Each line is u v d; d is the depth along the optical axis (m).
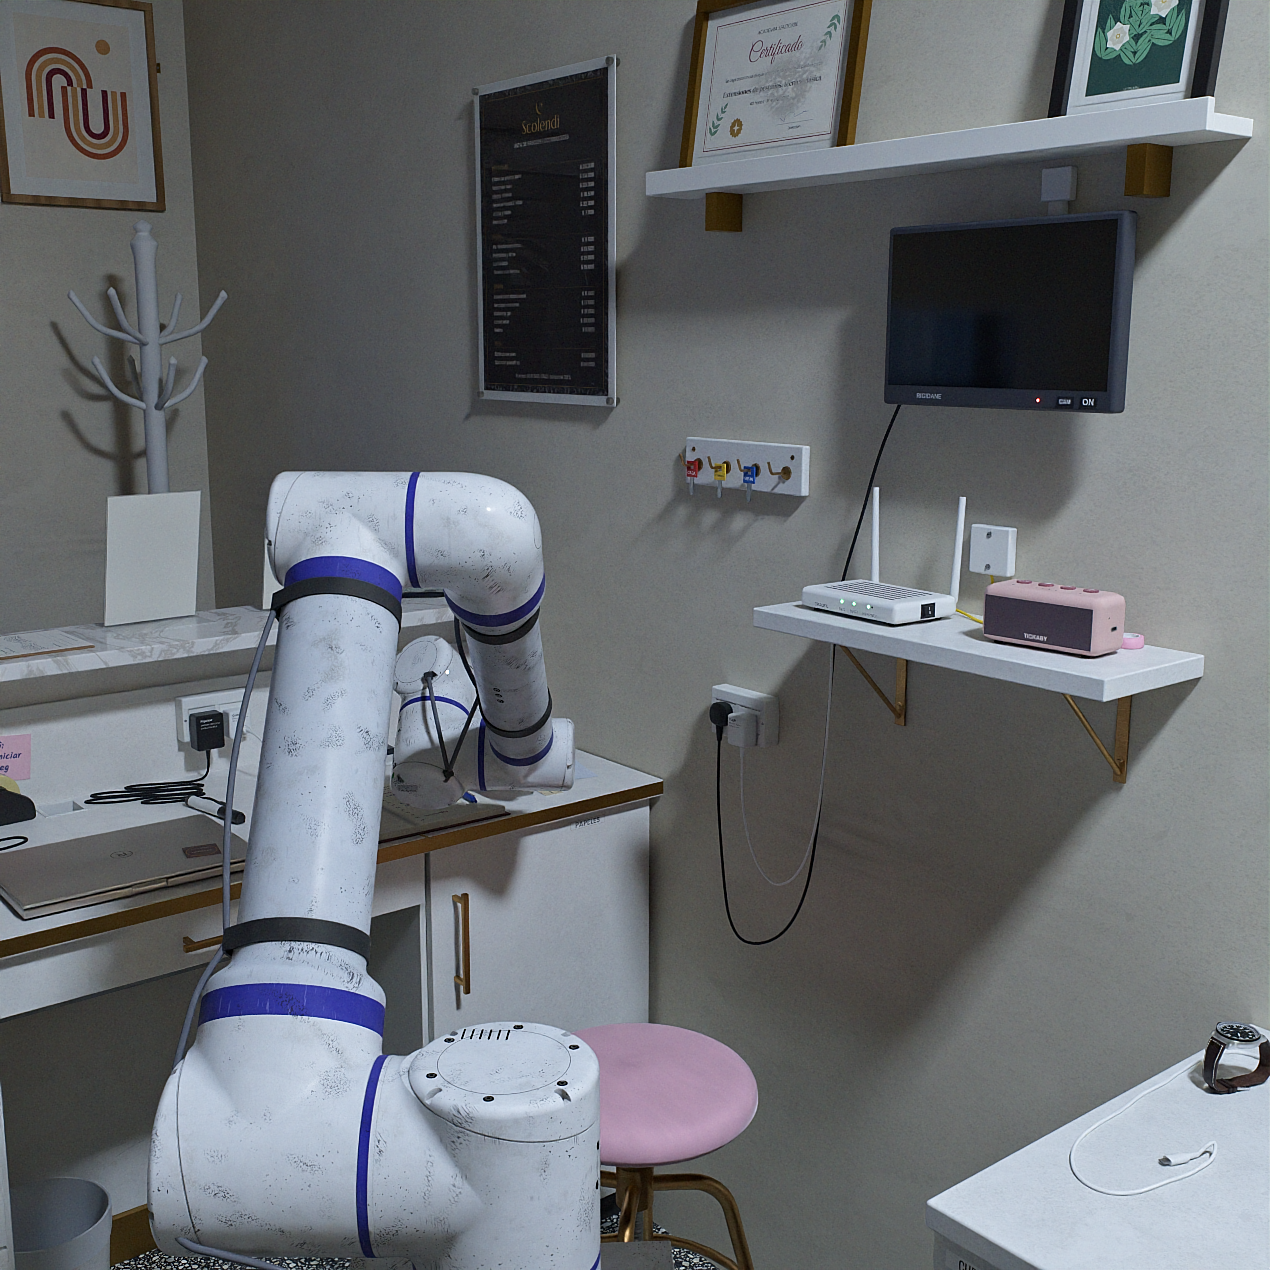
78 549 3.476
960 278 1.741
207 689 2.386
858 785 2.052
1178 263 1.593
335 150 2.973
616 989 2.418
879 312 1.923
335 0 2.903
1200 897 1.662
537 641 1.705
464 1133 1.145
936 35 1.803
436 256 2.730
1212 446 1.587
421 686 2.029
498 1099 1.154
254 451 3.431
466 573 1.485
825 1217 2.211
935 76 1.811
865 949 2.079
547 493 2.546
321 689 1.371
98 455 3.473
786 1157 2.264
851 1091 2.135
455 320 2.706
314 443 3.194
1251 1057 1.552
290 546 1.466
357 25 2.850
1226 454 1.576
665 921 2.429
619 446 2.376
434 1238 1.165
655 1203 2.544
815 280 2.004
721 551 2.216
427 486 1.478
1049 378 1.662
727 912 2.242
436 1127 1.158
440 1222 1.157
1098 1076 1.798
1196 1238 1.240
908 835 1.991
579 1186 1.185
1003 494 1.805
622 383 2.351
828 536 2.041
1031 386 1.682
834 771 2.085
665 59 2.184
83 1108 2.373
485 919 2.226
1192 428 1.602
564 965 2.339
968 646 1.662
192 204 3.526
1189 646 1.635
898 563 1.948
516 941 2.270
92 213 3.384
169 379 3.149
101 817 2.191
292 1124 1.168
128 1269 2.425
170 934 1.907
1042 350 1.665
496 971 2.254
